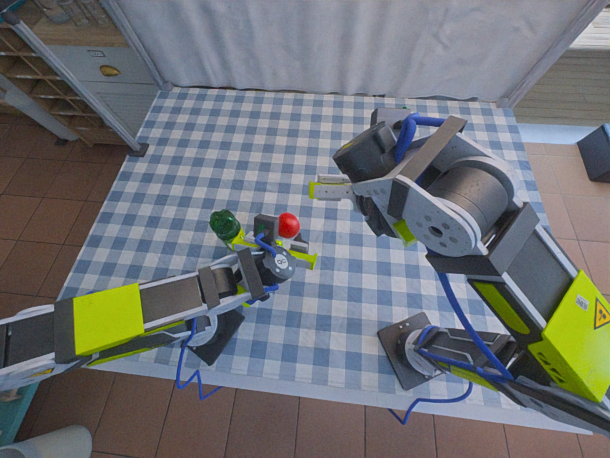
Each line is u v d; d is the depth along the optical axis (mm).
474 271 191
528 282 187
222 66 979
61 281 1492
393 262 724
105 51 1059
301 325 662
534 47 788
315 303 684
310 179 850
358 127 939
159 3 795
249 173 867
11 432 1084
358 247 746
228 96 1027
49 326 288
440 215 177
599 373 188
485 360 314
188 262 742
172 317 334
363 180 237
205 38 881
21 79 1441
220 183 853
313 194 338
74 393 1255
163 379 1269
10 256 1567
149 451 1153
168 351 645
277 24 815
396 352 616
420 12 741
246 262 378
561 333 184
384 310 672
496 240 184
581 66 2133
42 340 280
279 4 764
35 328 283
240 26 826
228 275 387
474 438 1140
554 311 189
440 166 229
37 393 1260
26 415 1223
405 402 590
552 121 1893
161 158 905
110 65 1118
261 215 446
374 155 219
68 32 1025
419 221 200
